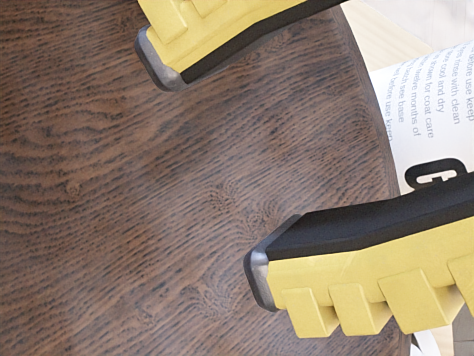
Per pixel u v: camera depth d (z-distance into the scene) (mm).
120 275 256
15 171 236
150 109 268
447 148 281
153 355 253
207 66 150
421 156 287
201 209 274
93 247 252
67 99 252
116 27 258
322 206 279
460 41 739
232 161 278
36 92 245
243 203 278
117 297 253
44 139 246
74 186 251
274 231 167
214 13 144
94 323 246
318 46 274
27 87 243
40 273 236
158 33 151
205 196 275
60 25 248
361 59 279
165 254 266
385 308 153
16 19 238
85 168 255
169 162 271
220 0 141
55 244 242
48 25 245
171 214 270
